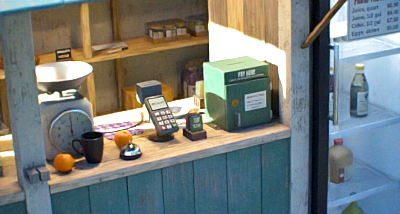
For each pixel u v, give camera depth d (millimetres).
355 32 3206
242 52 3535
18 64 2615
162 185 3032
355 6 3169
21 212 2780
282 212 3347
